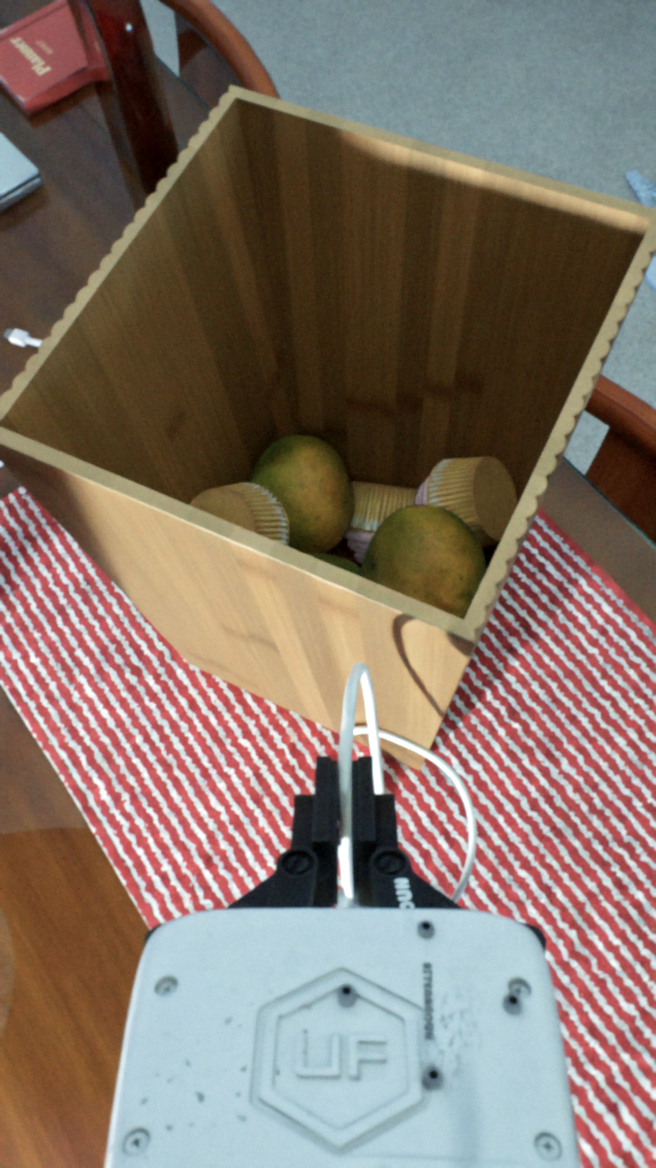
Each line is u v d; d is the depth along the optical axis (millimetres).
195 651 598
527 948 222
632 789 601
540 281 451
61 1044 572
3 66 912
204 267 473
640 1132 524
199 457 542
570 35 2109
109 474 363
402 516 510
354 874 277
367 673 347
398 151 427
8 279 828
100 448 448
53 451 369
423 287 490
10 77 905
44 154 889
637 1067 537
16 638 673
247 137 462
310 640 430
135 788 623
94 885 609
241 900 260
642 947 563
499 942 223
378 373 567
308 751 625
